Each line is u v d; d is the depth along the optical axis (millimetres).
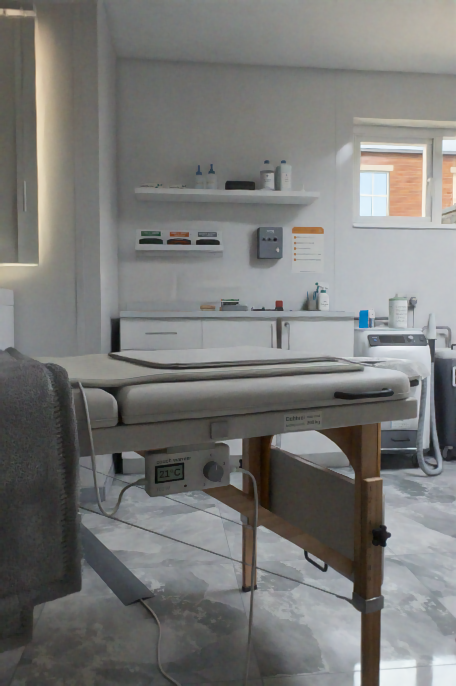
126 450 851
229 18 2807
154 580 1754
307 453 3053
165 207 3311
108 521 2260
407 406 1113
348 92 3397
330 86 3383
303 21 2837
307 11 2744
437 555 1934
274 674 1293
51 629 1480
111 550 1980
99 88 2467
